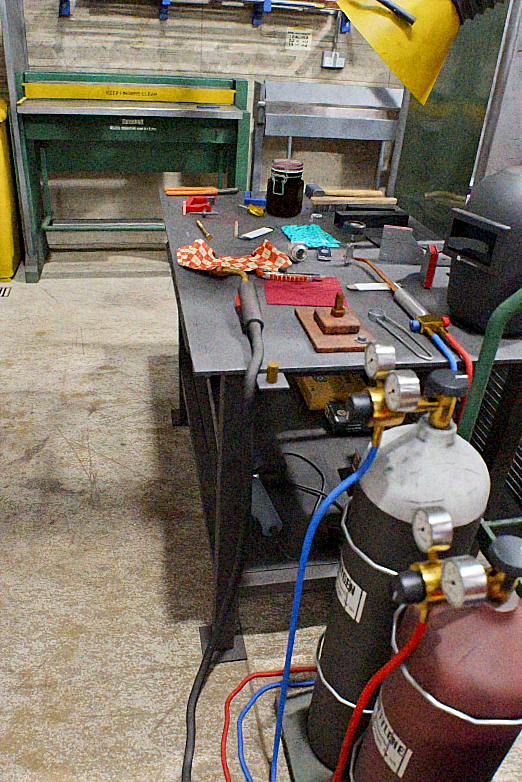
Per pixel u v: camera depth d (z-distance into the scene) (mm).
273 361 1036
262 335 1117
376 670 1021
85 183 3825
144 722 1345
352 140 3997
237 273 1278
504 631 712
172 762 1274
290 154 3633
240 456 1182
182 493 2011
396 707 804
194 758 1284
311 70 3716
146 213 4002
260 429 1935
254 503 1565
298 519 1599
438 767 781
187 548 1806
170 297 3367
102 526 1858
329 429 1960
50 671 1434
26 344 2807
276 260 1427
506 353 1122
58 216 3902
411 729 782
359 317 1214
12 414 2326
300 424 1973
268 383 992
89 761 1262
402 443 871
